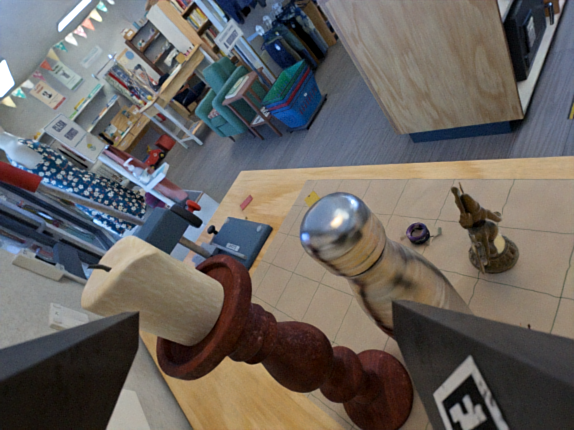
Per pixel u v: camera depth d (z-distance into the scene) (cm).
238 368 44.1
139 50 583.0
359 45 134.8
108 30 565.2
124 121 595.2
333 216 16.4
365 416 28.4
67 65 532.6
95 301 12.8
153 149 637.1
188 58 446.0
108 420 7.4
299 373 20.3
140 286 13.4
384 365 29.8
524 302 26.4
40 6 354.8
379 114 212.8
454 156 151.4
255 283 52.3
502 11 108.5
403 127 165.5
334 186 52.9
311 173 60.1
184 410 46.6
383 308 20.0
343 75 284.9
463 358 6.0
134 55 596.2
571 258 26.0
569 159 30.6
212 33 464.9
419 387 7.9
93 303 12.9
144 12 598.8
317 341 21.5
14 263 74.0
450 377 6.4
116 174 588.7
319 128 258.4
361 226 15.9
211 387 45.6
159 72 616.8
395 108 156.5
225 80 325.6
